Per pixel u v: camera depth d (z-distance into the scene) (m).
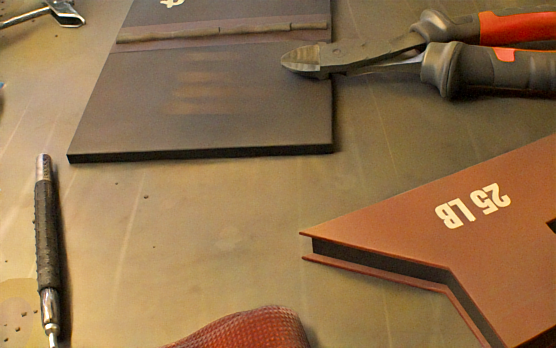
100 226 0.289
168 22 0.399
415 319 0.239
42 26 0.430
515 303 0.219
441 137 0.309
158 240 0.280
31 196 0.307
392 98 0.334
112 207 0.297
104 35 0.410
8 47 0.416
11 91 0.376
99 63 0.386
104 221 0.291
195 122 0.325
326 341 0.236
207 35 0.382
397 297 0.247
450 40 0.340
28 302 0.260
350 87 0.344
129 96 0.347
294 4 0.399
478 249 0.238
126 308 0.255
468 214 0.251
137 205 0.296
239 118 0.323
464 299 0.233
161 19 0.403
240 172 0.305
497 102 0.324
